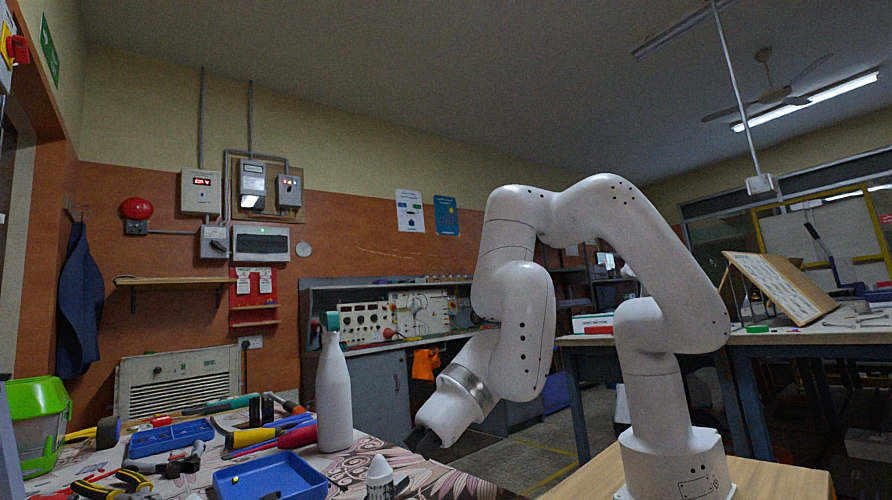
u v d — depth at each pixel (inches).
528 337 17.02
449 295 138.67
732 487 20.73
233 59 102.26
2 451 20.03
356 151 131.08
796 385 108.58
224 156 104.30
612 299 207.55
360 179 129.76
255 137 110.61
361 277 121.47
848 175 193.57
